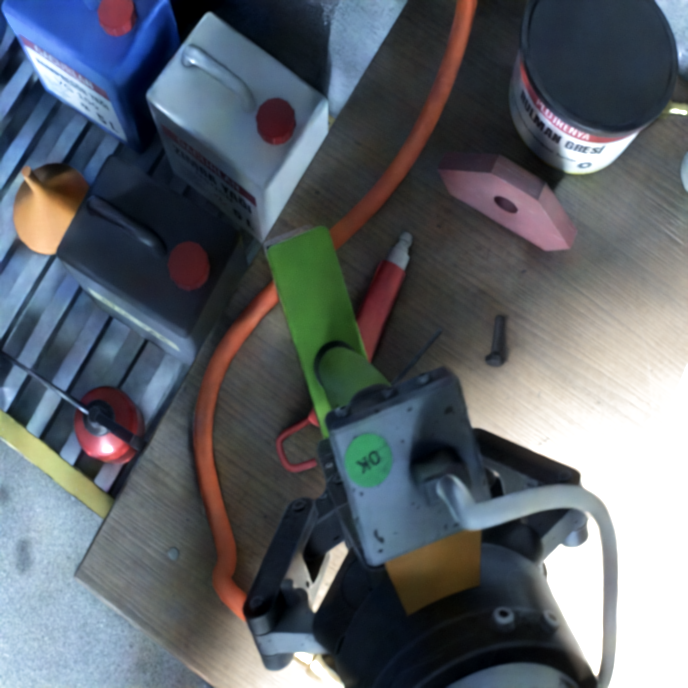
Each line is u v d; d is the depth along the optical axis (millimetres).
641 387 760
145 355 1552
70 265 1100
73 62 1163
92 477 1517
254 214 1231
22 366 1144
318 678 696
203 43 1144
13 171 1364
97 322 1323
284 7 1200
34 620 1541
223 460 744
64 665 1529
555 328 767
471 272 773
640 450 751
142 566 729
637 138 797
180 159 1262
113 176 1113
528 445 750
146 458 744
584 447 751
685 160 783
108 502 1281
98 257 1096
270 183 1118
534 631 261
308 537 363
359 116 795
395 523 248
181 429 748
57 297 1328
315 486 742
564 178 789
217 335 761
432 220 780
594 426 754
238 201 1233
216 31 1147
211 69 1098
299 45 1270
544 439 751
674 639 725
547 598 282
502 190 723
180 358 1276
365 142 791
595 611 729
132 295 1089
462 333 765
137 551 731
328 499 379
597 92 697
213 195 1299
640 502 743
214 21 1149
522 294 771
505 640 255
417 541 250
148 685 1527
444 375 249
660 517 741
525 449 359
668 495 744
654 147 796
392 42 807
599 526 255
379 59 804
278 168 1120
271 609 330
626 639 725
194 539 734
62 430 1528
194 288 1084
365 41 1150
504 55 807
